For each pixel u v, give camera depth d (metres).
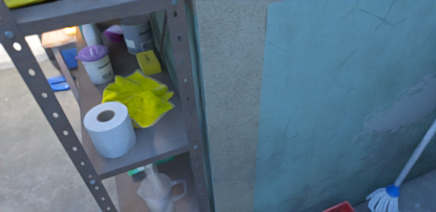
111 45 1.178
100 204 0.777
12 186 1.747
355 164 1.234
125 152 0.753
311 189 1.218
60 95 2.385
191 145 0.773
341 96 0.884
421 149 1.154
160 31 1.071
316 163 1.091
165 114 0.861
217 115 0.726
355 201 1.527
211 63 0.619
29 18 0.458
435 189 1.634
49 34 1.486
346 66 0.804
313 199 1.291
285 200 1.186
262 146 0.887
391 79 0.933
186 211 1.056
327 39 0.710
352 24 0.712
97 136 0.694
